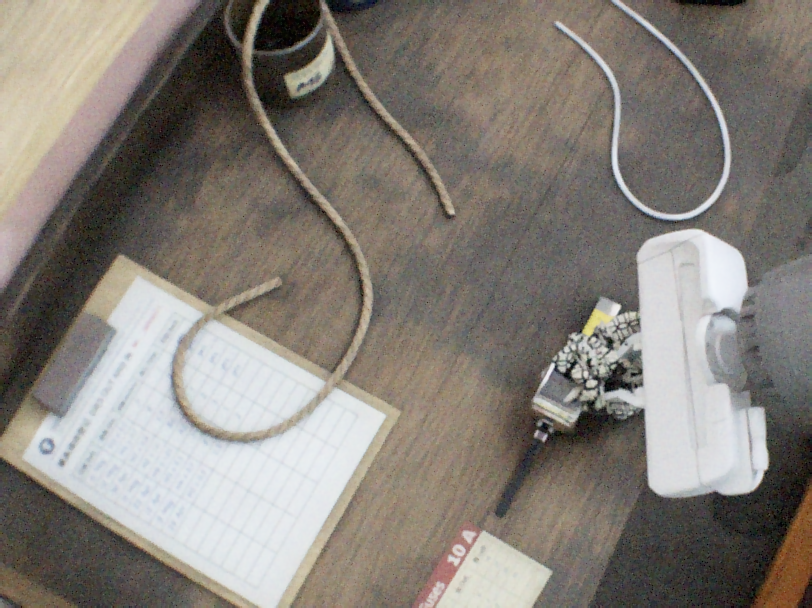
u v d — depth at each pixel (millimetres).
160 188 752
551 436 743
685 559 1590
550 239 790
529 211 794
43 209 660
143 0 437
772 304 548
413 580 697
